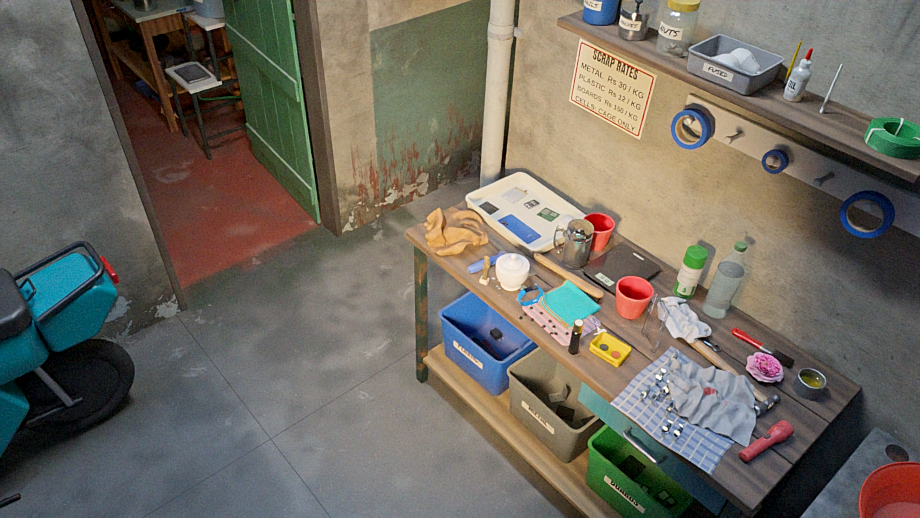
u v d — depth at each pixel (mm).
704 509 2321
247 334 3068
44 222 2514
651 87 2007
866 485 1652
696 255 2028
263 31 3192
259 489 2505
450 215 2395
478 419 2760
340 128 3214
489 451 2651
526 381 2579
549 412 2313
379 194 3634
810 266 1866
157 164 4048
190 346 3006
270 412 2758
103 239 2707
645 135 2107
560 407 2615
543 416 2380
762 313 2058
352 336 3076
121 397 2666
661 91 1992
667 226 2197
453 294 3294
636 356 1957
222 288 3283
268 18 3079
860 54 1540
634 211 2280
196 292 3258
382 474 2564
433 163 3793
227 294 3253
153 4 3866
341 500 2482
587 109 2238
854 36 1533
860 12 1503
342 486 2523
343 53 2999
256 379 2881
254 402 2793
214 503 2460
